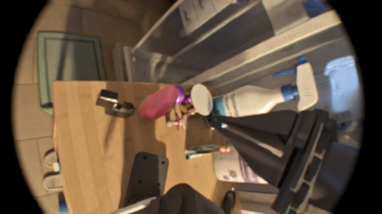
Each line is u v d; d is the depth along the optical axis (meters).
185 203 0.166
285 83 1.126
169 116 0.345
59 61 0.852
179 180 0.324
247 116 0.138
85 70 0.957
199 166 0.374
